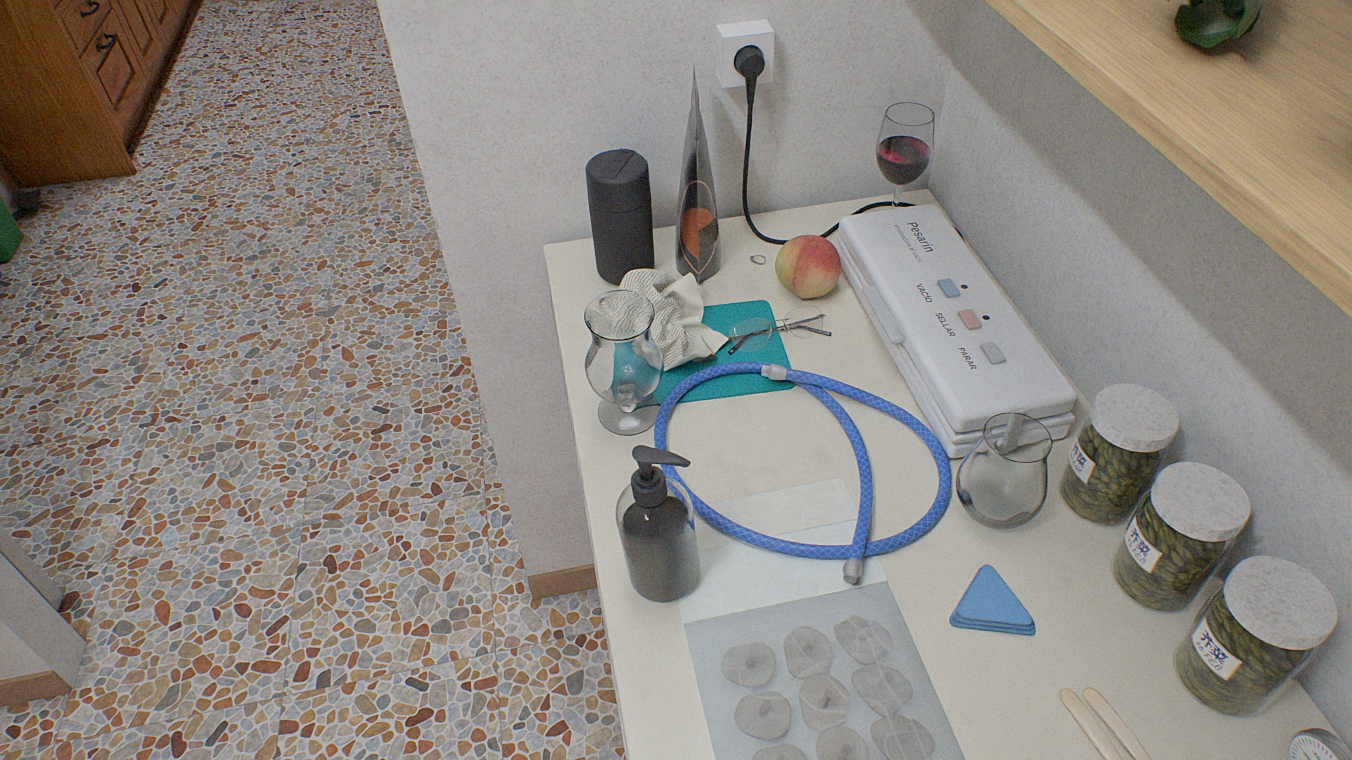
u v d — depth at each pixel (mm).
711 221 1131
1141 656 790
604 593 848
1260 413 777
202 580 1908
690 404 1023
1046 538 881
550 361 1431
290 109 3418
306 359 2401
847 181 1318
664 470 941
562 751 1627
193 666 1765
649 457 729
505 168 1184
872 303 1047
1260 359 767
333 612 1845
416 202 2936
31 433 2228
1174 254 851
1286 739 735
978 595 819
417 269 2676
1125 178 903
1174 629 808
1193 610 821
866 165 1306
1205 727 743
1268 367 760
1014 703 762
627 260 1143
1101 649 795
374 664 1759
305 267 2695
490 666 1750
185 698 1717
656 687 779
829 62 1181
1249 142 488
